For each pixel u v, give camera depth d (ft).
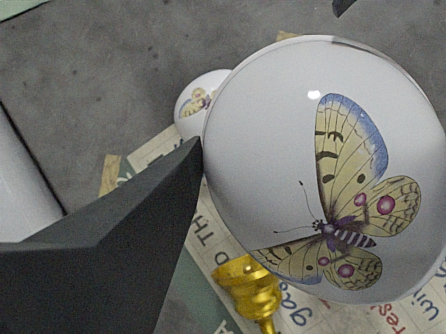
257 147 0.338
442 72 1.463
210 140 0.386
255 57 0.404
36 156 1.628
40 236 0.282
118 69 1.605
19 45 1.660
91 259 0.265
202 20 1.576
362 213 0.324
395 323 1.435
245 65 0.400
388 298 0.389
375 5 1.502
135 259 0.316
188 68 1.572
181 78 1.574
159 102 1.579
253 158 0.340
